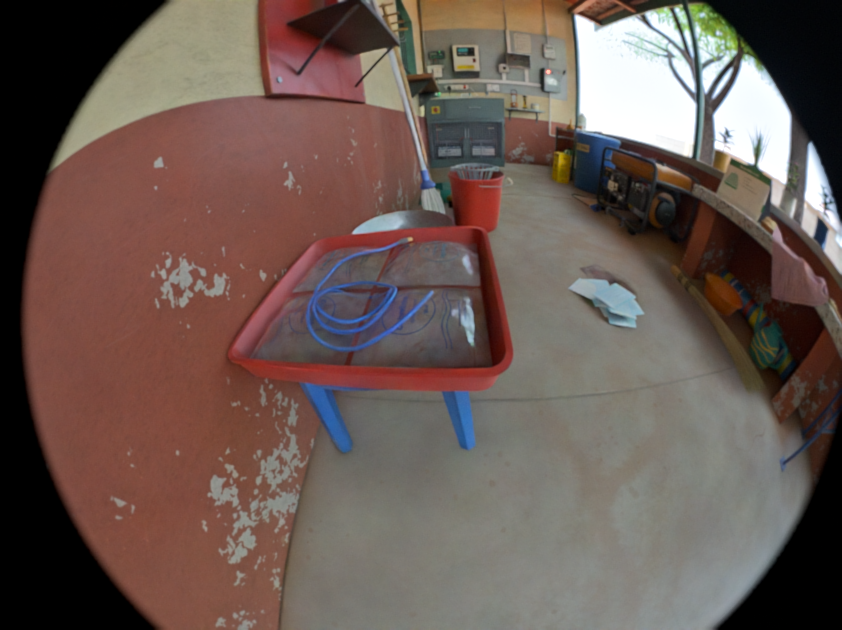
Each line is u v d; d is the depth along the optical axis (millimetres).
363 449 459
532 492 369
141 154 89
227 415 254
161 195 138
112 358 93
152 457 118
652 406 439
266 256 350
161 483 116
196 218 200
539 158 2688
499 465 417
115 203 77
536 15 1276
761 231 305
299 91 311
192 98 120
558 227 1170
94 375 66
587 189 1745
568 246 1011
